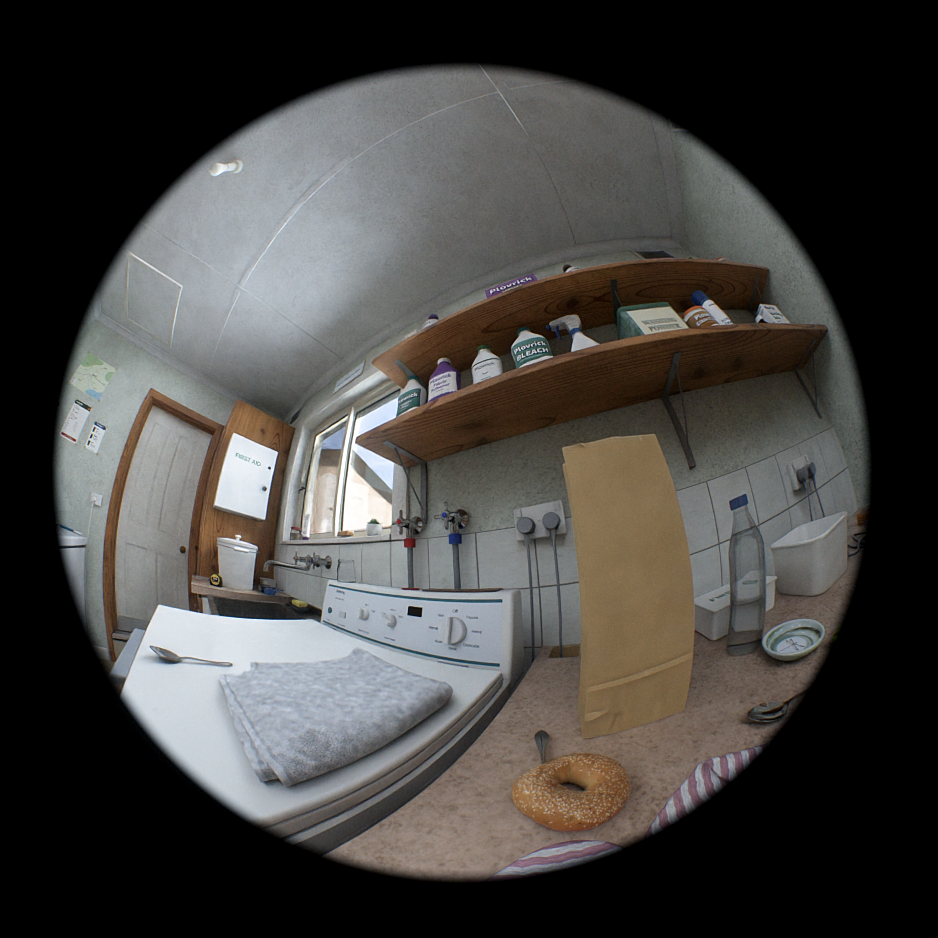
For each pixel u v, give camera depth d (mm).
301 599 923
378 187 427
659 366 360
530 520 499
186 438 997
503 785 67
